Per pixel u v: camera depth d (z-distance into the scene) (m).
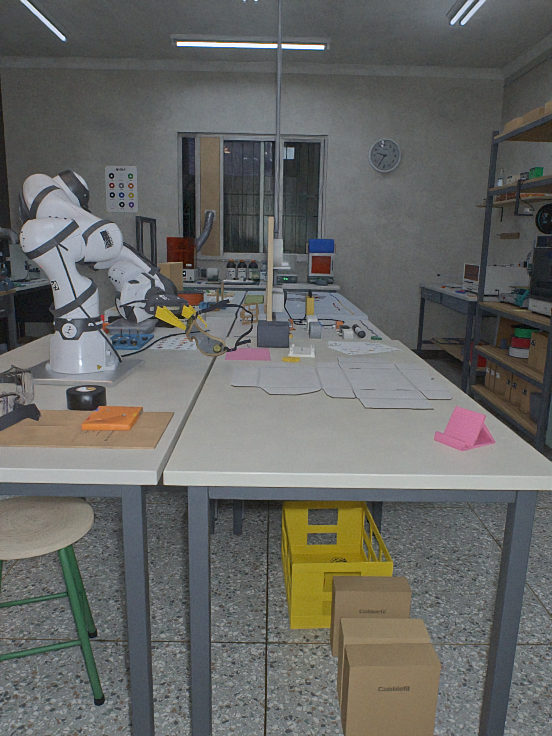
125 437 1.048
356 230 5.548
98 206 5.470
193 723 1.059
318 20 4.151
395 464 0.959
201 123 5.315
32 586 1.916
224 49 4.837
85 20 4.226
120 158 5.375
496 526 2.397
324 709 1.437
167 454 1.009
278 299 2.287
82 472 0.910
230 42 4.660
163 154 5.372
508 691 1.051
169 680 1.521
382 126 5.339
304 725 1.387
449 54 4.827
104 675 1.532
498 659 1.035
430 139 5.369
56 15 4.134
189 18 4.161
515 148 5.007
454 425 1.078
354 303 5.705
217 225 5.555
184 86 5.242
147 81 5.228
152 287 1.579
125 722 1.383
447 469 0.942
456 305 4.539
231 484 0.918
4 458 0.947
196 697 1.046
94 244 1.454
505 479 0.921
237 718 1.403
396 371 1.638
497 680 1.046
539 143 4.551
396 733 1.341
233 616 1.789
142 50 4.898
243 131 5.335
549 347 3.086
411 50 4.753
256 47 4.542
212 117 5.305
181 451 0.997
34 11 3.873
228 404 1.287
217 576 2.001
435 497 0.968
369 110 5.306
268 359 1.779
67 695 1.460
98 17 4.165
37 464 0.925
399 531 2.341
